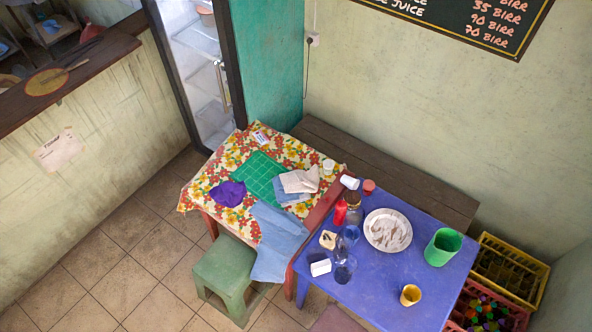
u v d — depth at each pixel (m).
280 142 2.080
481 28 1.508
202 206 1.861
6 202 1.939
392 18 1.748
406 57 1.849
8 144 1.802
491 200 2.156
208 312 2.243
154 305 2.271
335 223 1.759
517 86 1.597
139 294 2.312
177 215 2.641
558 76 1.462
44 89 1.813
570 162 1.682
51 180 2.110
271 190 1.891
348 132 2.548
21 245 2.148
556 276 2.025
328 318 1.779
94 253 2.477
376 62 1.987
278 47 2.002
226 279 1.900
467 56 1.647
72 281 2.364
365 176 2.298
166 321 2.214
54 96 1.787
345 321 1.770
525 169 1.863
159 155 2.795
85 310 2.256
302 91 2.524
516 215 2.113
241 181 1.913
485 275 2.229
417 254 1.680
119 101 2.243
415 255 1.677
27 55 3.511
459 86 1.776
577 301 1.664
